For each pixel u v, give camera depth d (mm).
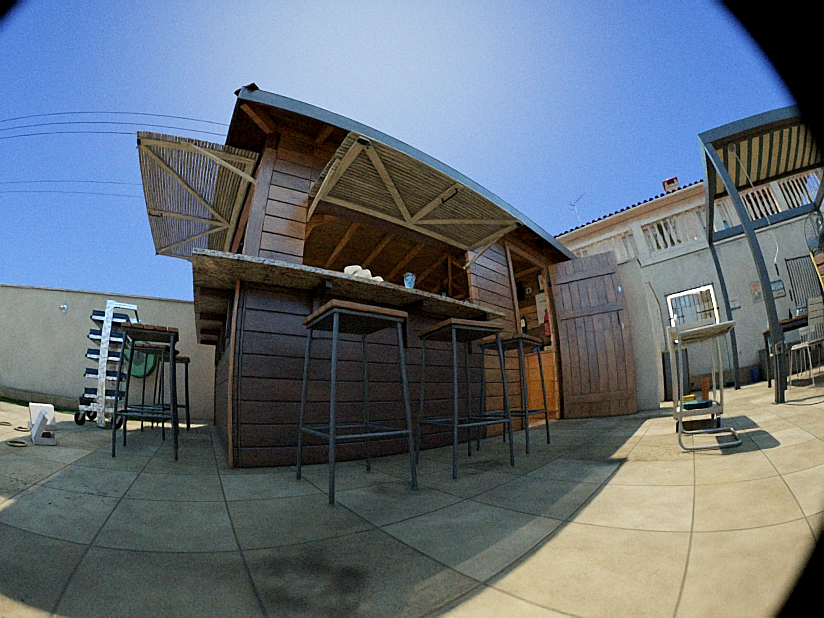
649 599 216
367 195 1920
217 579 441
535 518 721
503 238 3182
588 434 1952
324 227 3873
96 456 1106
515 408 2762
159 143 1517
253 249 1667
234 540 635
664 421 1727
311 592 450
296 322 1747
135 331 1367
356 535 735
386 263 4815
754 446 469
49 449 934
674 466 752
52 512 426
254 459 1488
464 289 5666
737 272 2653
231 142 1904
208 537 622
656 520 455
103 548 399
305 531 748
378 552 633
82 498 599
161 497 829
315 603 413
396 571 538
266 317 1655
